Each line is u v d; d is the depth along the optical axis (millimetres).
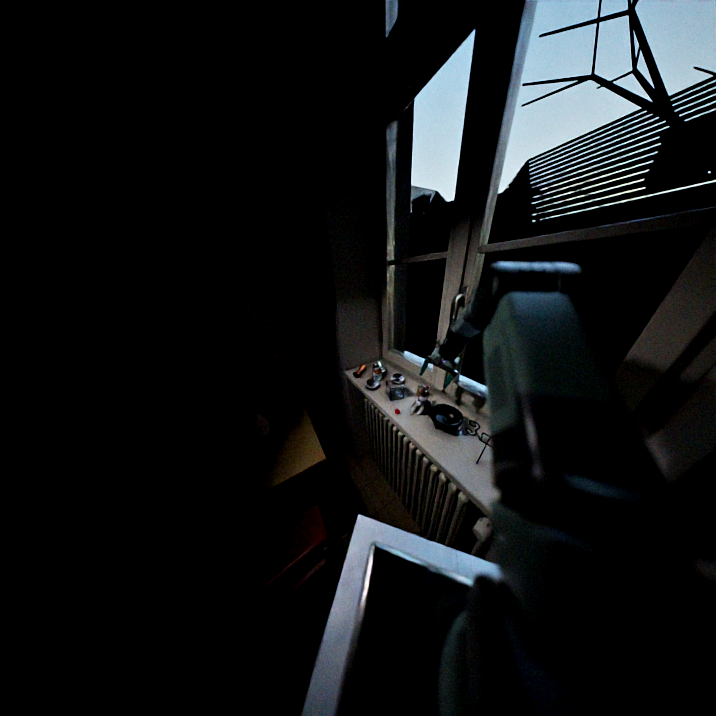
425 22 555
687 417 303
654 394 397
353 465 1613
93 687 553
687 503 222
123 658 594
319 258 1069
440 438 687
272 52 810
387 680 180
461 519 762
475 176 535
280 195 996
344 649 320
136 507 639
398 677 181
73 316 788
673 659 76
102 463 944
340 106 738
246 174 902
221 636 468
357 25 681
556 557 96
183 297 942
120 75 655
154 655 595
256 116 852
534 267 221
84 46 607
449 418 748
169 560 1125
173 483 719
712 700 71
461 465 587
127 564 588
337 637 332
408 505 1111
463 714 129
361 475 1528
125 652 603
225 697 740
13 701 760
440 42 529
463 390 797
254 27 763
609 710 78
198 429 1124
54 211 682
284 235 1069
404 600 223
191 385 1096
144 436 1066
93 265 768
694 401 317
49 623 936
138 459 947
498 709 88
